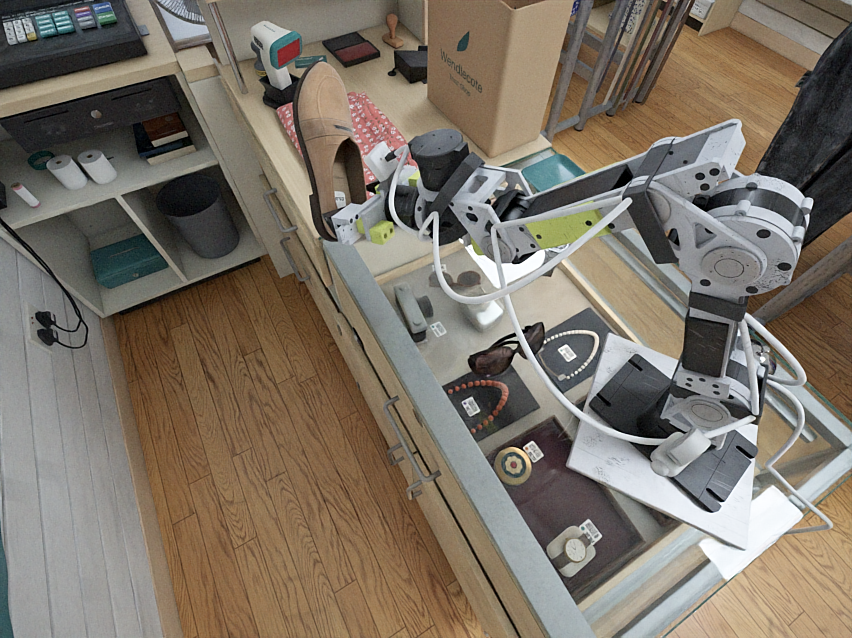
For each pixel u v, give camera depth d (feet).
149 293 5.695
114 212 6.096
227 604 4.225
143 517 4.356
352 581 4.342
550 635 1.728
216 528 4.572
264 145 3.234
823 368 5.675
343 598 4.266
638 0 7.703
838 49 4.141
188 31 8.442
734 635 4.162
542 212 1.511
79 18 3.707
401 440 2.588
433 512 3.292
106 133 4.937
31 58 3.496
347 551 4.480
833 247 6.784
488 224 1.623
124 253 5.697
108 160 4.698
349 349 3.828
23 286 4.239
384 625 4.158
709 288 1.296
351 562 4.429
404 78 3.730
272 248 5.774
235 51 3.748
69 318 4.806
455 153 1.594
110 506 3.957
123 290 5.713
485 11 2.551
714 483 1.952
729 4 9.837
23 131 3.652
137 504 4.382
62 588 3.013
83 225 6.015
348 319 3.447
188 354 5.629
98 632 3.141
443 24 2.956
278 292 6.163
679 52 9.778
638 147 7.992
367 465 4.935
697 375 1.565
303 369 5.545
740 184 1.190
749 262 1.130
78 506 3.549
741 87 9.082
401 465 4.260
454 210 1.677
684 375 1.599
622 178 1.390
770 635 4.167
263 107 3.480
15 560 2.759
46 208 4.312
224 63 3.775
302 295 6.143
